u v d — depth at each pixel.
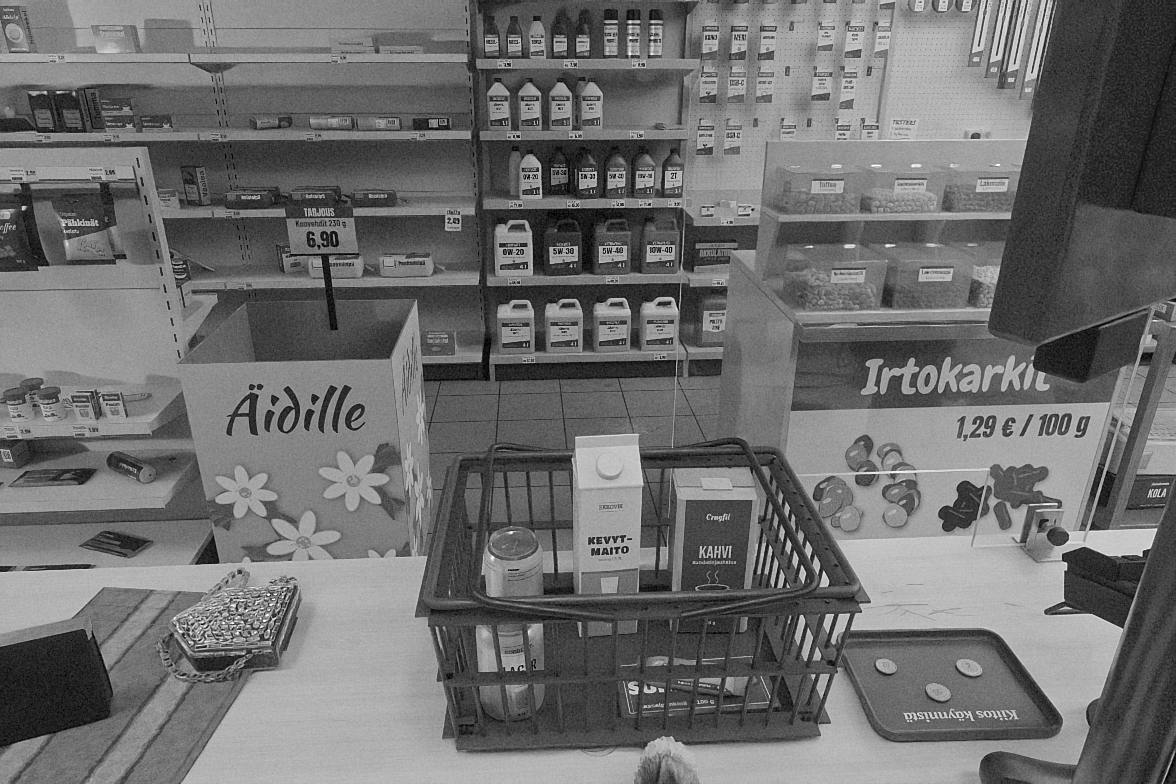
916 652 0.895
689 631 0.921
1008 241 0.378
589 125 3.643
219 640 0.860
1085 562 0.795
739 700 0.815
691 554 0.878
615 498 0.848
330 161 3.925
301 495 2.286
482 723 0.762
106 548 2.416
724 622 0.916
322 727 0.801
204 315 2.551
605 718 0.807
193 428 2.181
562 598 0.691
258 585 1.012
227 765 0.759
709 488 0.859
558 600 0.691
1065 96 0.343
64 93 3.439
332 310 2.637
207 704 0.824
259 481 2.259
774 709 0.811
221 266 4.074
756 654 0.736
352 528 2.341
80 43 3.648
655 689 0.829
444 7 3.689
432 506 2.921
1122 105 0.346
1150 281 0.424
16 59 3.409
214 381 2.132
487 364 4.244
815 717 0.793
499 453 0.938
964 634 0.917
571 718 0.807
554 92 3.579
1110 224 0.377
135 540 2.457
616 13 3.472
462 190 4.023
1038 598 0.991
